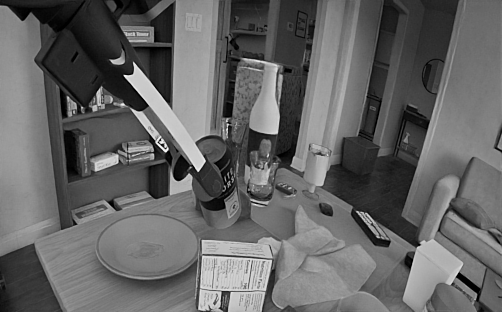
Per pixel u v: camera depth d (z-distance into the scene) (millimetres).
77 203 2156
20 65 1501
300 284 541
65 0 179
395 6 3188
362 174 3706
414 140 4653
